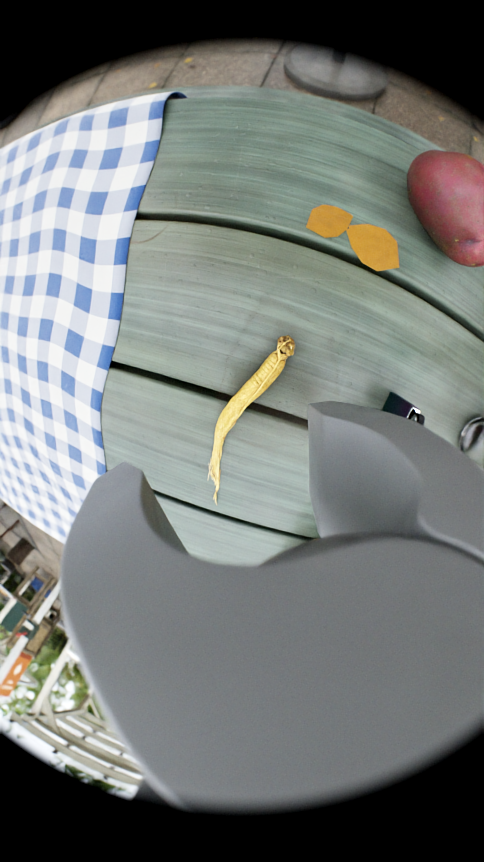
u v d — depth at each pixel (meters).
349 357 0.170
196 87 0.184
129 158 0.110
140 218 0.152
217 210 0.133
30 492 0.331
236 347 0.180
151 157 0.111
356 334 0.161
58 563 2.343
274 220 0.133
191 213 0.137
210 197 0.129
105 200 0.130
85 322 0.183
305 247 0.140
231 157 0.110
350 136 0.086
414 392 0.171
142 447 0.235
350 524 0.080
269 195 0.124
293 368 0.180
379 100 0.289
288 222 0.132
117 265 0.158
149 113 0.083
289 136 0.095
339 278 0.145
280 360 0.168
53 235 0.145
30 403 0.237
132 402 0.214
